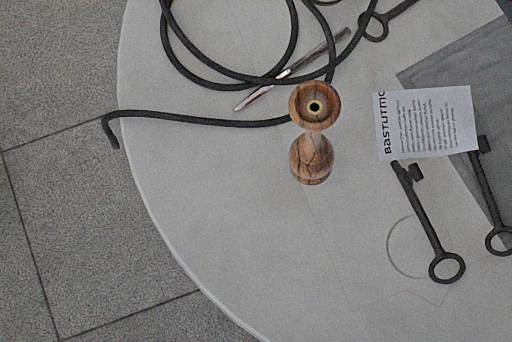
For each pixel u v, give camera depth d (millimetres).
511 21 1119
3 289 1738
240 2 1138
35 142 1838
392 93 1098
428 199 1056
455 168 1068
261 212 1050
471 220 1048
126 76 1104
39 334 1710
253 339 1712
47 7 1937
